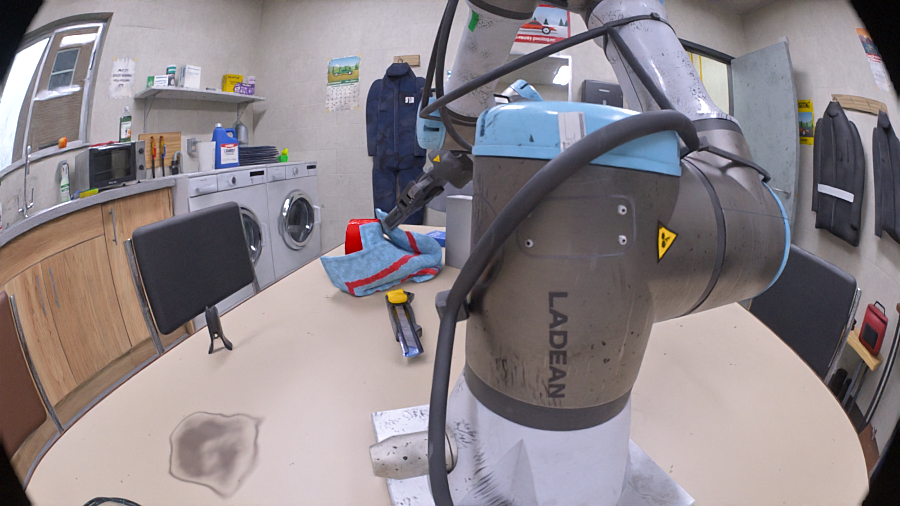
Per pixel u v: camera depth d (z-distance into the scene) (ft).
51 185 2.782
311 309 1.440
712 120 0.489
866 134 1.717
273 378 0.952
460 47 0.952
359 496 0.592
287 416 0.802
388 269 1.619
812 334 1.428
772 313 1.977
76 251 2.733
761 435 0.609
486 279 0.440
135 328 3.952
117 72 3.750
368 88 8.021
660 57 0.576
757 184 0.462
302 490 0.583
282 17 7.681
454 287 0.447
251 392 0.871
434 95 7.833
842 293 1.143
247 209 6.059
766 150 5.187
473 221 0.468
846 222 2.873
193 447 0.613
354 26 7.549
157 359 0.927
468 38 0.897
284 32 7.824
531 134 0.347
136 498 0.392
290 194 7.661
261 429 0.738
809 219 4.429
